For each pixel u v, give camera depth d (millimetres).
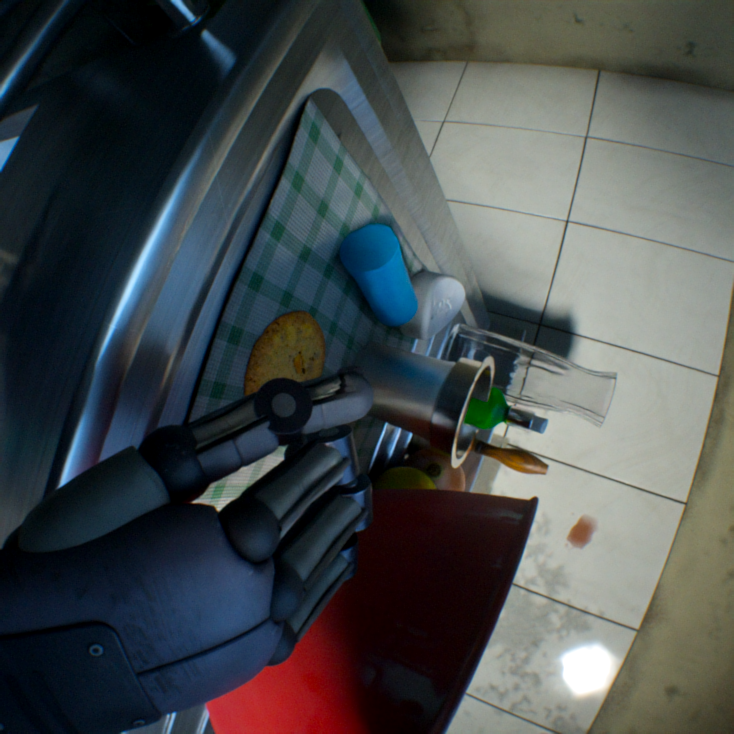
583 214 681
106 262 143
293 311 233
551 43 721
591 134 708
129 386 151
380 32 857
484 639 145
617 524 554
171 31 177
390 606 169
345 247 257
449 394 272
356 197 256
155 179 144
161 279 151
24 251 194
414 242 358
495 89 811
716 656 446
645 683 475
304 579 93
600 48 681
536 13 666
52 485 129
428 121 852
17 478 138
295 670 162
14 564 63
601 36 653
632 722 464
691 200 612
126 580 67
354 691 146
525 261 702
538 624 558
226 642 75
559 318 659
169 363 166
